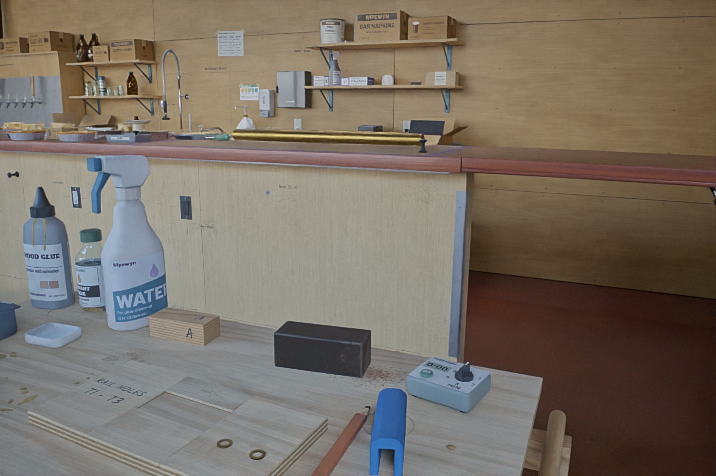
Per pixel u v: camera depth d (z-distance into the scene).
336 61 4.406
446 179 2.061
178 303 2.714
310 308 2.414
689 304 3.717
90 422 0.584
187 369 0.749
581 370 2.747
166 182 2.590
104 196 2.767
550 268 4.229
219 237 2.531
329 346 0.732
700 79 3.590
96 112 5.726
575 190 4.044
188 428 0.577
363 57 4.473
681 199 3.780
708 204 3.719
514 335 3.181
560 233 4.147
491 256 4.392
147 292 0.885
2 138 3.043
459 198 2.054
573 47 3.855
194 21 5.031
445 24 3.918
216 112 5.136
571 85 3.910
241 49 4.894
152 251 0.885
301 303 2.428
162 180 2.597
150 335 0.855
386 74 4.426
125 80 5.487
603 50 3.784
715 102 3.583
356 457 0.562
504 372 0.751
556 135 4.019
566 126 3.979
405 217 2.155
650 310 3.599
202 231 2.563
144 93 5.425
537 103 4.025
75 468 0.535
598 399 2.465
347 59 4.529
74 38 5.645
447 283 2.142
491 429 0.614
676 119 3.694
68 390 0.686
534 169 1.824
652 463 2.003
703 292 3.840
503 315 3.496
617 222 3.974
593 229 4.049
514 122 4.116
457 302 2.140
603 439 2.157
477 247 4.422
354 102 4.582
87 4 5.488
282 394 0.687
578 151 2.321
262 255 2.457
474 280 4.222
